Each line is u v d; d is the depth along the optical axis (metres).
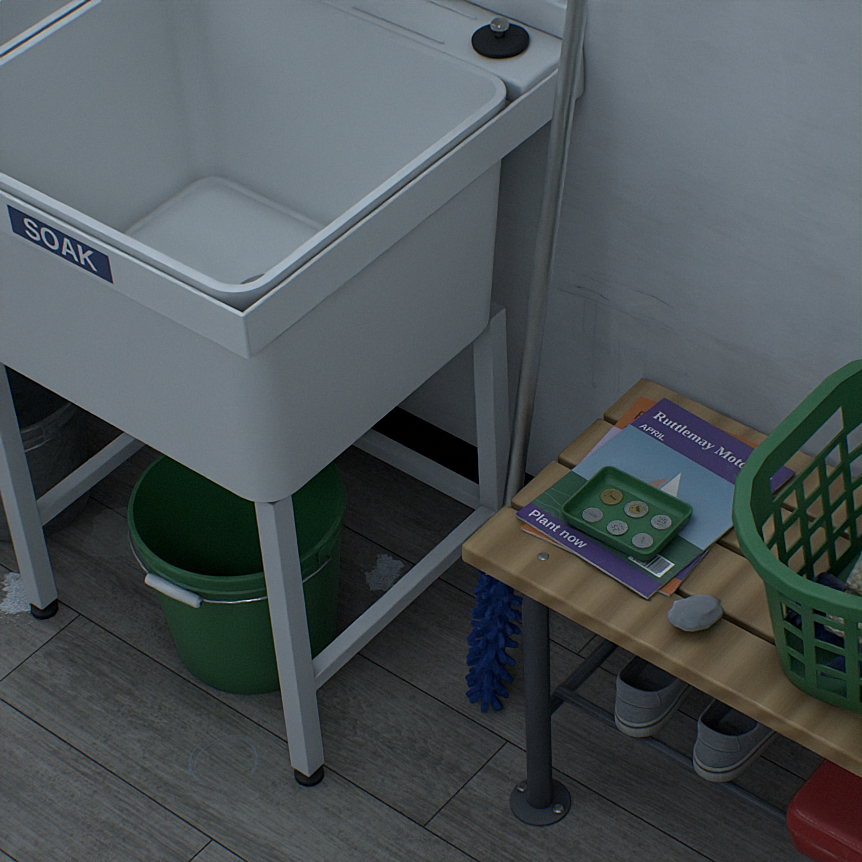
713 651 2.641
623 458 2.865
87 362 2.779
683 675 2.640
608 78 2.795
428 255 2.731
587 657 3.004
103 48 2.931
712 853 2.987
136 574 3.397
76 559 3.425
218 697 3.219
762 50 2.611
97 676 3.258
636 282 2.975
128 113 3.009
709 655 2.637
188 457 2.764
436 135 2.843
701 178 2.791
